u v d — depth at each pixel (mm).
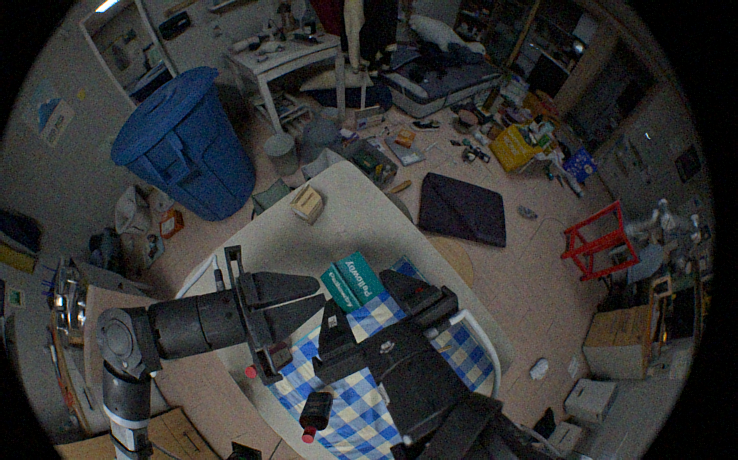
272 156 1196
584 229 1329
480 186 1426
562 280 1167
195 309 145
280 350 375
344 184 569
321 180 573
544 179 1500
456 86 1512
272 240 515
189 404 864
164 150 608
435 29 1578
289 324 193
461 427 70
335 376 168
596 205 1450
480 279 1192
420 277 486
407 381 113
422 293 190
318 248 509
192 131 672
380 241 516
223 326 152
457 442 64
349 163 594
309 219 488
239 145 1118
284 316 195
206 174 895
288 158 1259
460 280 483
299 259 500
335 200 552
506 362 404
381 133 1557
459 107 1689
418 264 497
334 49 975
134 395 80
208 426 820
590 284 1135
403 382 114
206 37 796
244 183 1246
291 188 1058
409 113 1651
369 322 451
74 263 393
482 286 1177
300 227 527
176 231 1273
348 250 508
